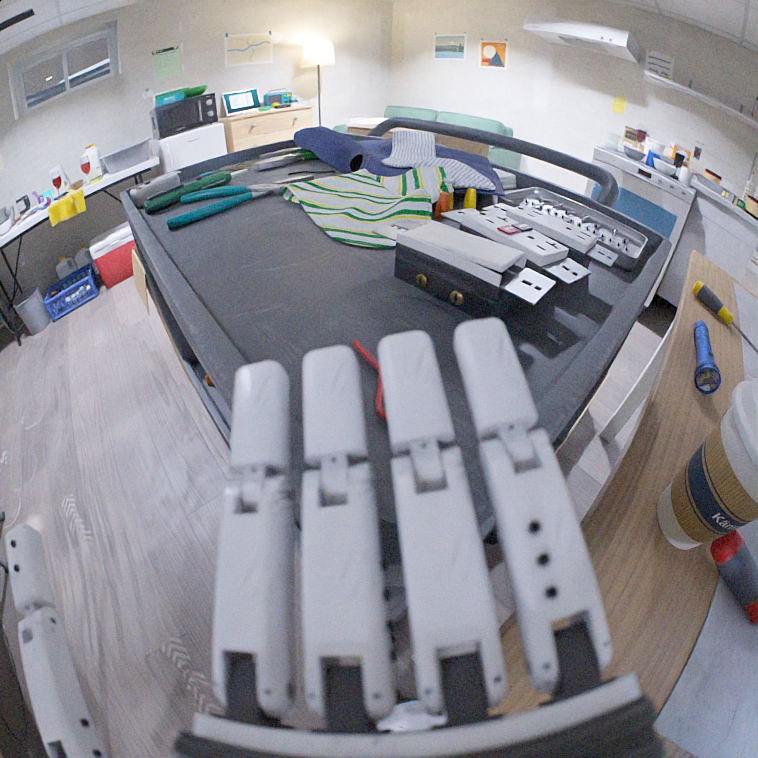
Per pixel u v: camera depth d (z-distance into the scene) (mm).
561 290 209
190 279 213
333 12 1933
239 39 1710
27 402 1170
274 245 242
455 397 145
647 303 1556
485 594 51
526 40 1674
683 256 1439
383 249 235
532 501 60
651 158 1214
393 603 127
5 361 1384
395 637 722
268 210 299
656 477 220
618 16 1006
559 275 173
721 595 138
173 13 1190
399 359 84
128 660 575
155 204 329
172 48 1432
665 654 124
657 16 785
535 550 54
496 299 166
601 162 1339
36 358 1396
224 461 1058
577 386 121
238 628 52
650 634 138
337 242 243
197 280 211
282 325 176
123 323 1575
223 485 1000
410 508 65
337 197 299
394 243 236
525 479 64
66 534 794
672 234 1238
